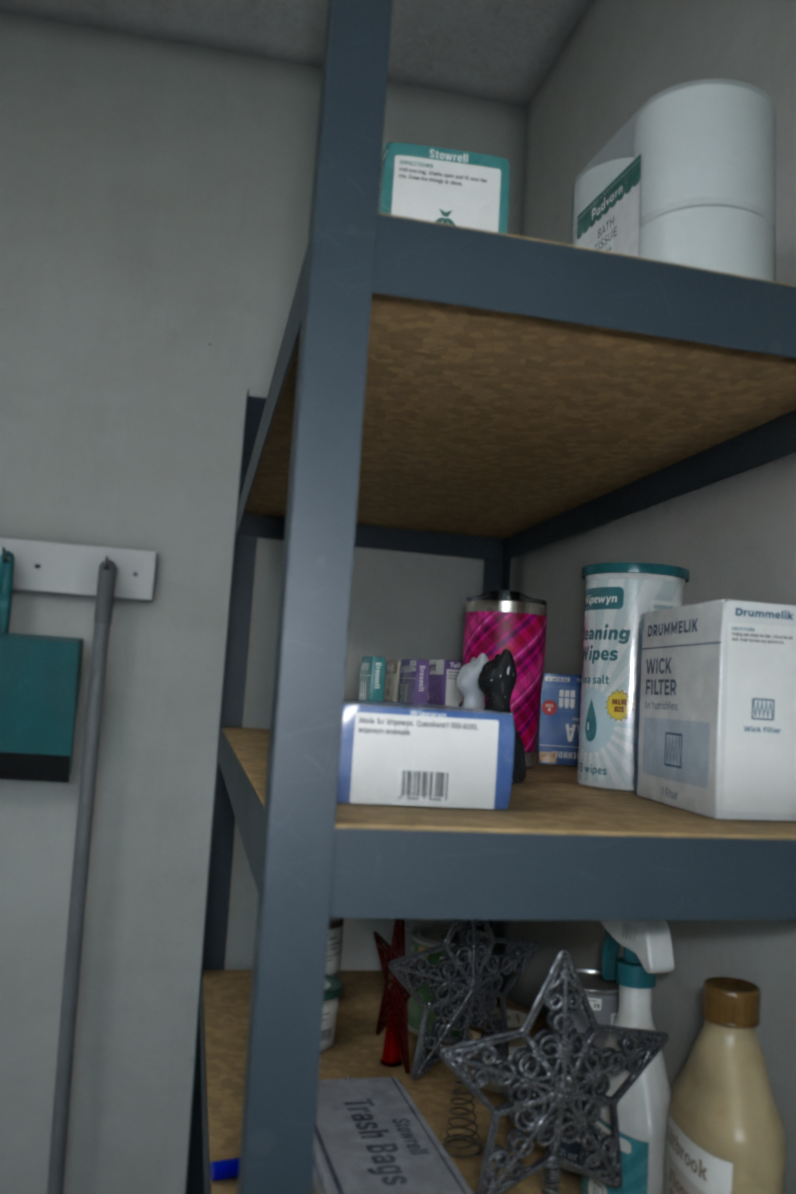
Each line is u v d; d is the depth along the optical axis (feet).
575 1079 2.243
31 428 4.961
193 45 5.344
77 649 4.660
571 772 3.205
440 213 2.209
